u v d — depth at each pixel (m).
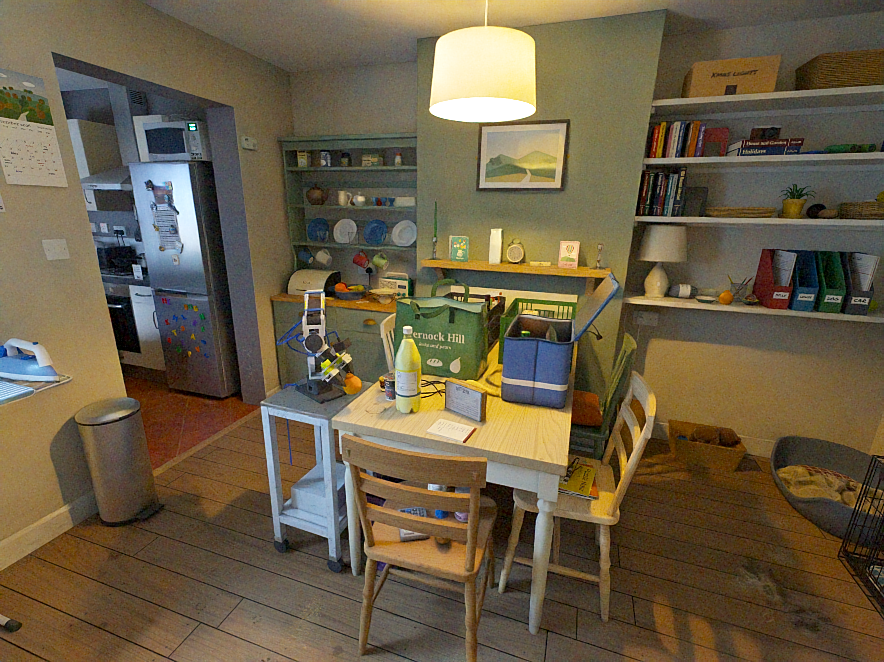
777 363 2.589
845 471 2.516
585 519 1.536
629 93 2.179
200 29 2.399
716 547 1.991
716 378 2.721
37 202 1.787
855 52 1.930
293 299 3.064
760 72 2.045
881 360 2.422
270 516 2.125
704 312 2.643
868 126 2.185
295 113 3.179
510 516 2.156
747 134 2.346
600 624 1.608
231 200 2.866
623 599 1.713
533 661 1.472
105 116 3.771
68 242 1.906
